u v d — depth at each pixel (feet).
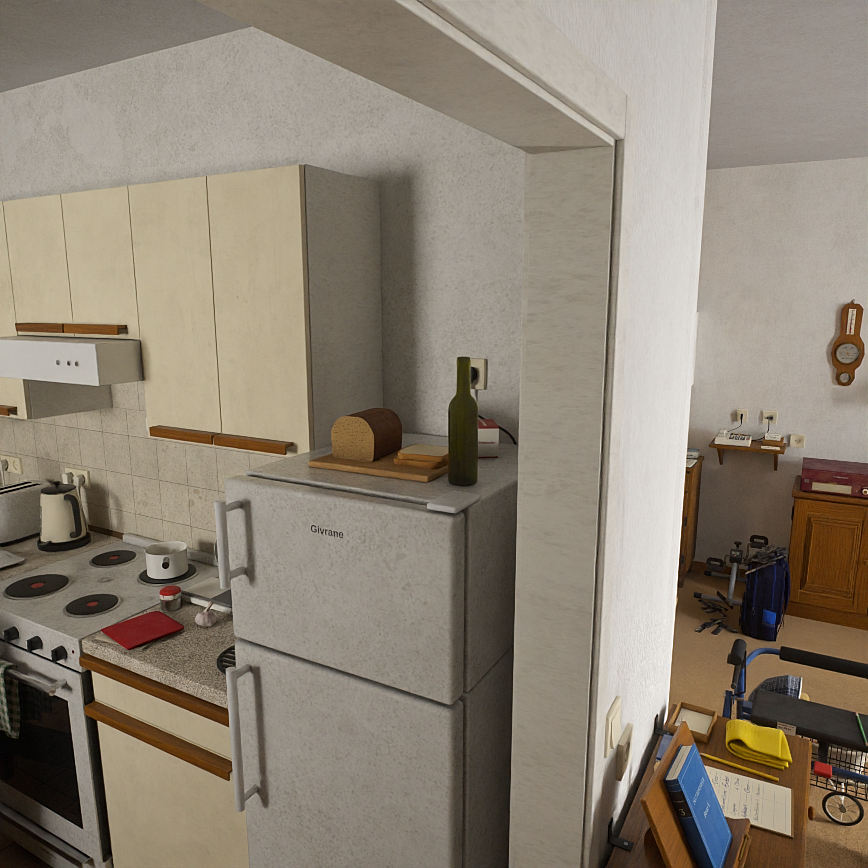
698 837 3.987
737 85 8.380
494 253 5.730
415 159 5.936
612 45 2.990
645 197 3.717
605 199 3.186
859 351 13.152
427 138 5.848
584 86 2.599
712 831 4.114
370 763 4.568
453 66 2.045
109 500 8.835
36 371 6.565
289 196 5.320
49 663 6.460
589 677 3.644
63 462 9.191
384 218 6.185
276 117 6.575
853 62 7.531
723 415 14.634
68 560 8.060
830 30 6.624
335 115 6.252
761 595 12.225
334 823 4.837
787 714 6.837
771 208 13.543
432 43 1.858
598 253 3.243
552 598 3.668
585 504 3.487
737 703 7.128
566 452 3.490
